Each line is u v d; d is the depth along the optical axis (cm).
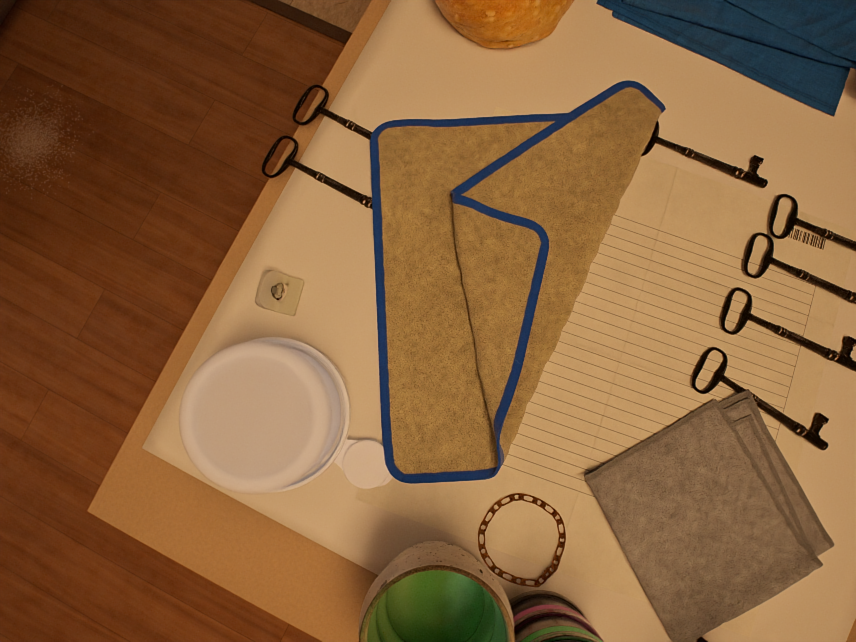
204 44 141.1
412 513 43.2
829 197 46.4
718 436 43.1
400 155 45.9
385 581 33.9
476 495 43.4
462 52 48.1
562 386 44.5
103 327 131.9
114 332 131.8
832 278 45.5
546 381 44.5
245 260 45.8
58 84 139.9
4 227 135.1
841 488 43.4
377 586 34.1
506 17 44.0
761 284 45.5
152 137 137.9
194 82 139.8
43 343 131.5
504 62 48.0
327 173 46.7
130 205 135.7
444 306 45.1
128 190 136.2
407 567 34.0
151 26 141.8
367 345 44.9
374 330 45.1
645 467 42.9
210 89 139.5
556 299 44.5
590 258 44.7
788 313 45.2
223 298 45.4
